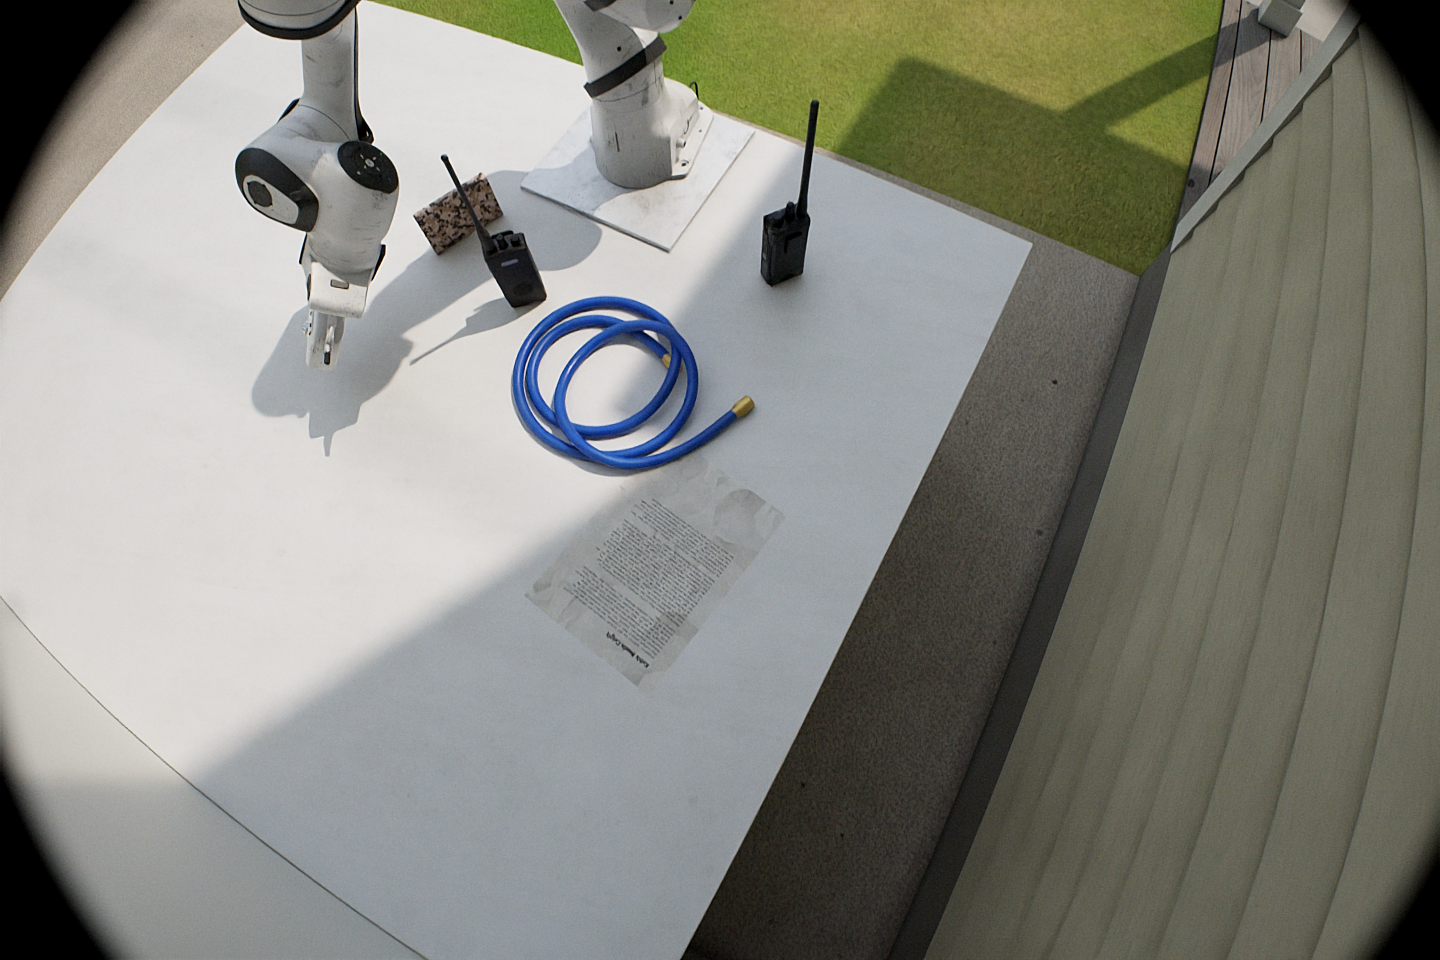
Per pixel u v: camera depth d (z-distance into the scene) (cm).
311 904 72.0
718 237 106.3
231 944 56.6
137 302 103.2
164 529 91.0
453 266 104.5
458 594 88.6
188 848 66.9
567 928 76.3
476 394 97.6
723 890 143.5
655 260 104.9
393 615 87.6
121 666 84.7
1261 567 82.0
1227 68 223.1
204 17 235.1
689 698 84.7
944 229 107.1
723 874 78.4
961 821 139.5
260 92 118.2
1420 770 45.8
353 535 91.0
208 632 86.5
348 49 67.4
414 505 92.3
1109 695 104.7
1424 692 49.0
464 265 104.6
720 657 86.3
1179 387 131.7
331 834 79.0
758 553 90.5
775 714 84.1
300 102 73.4
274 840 78.5
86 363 99.7
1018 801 118.1
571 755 82.5
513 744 82.8
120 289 104.2
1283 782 62.0
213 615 87.2
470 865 78.3
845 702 156.1
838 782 150.7
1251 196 132.2
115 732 79.1
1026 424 178.1
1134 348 171.3
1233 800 67.0
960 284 103.8
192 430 95.8
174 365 99.3
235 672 84.9
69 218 109.9
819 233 106.6
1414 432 63.3
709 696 84.8
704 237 106.3
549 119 114.2
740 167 110.7
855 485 93.5
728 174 110.3
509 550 90.5
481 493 92.9
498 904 77.0
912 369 99.2
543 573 89.5
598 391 97.8
